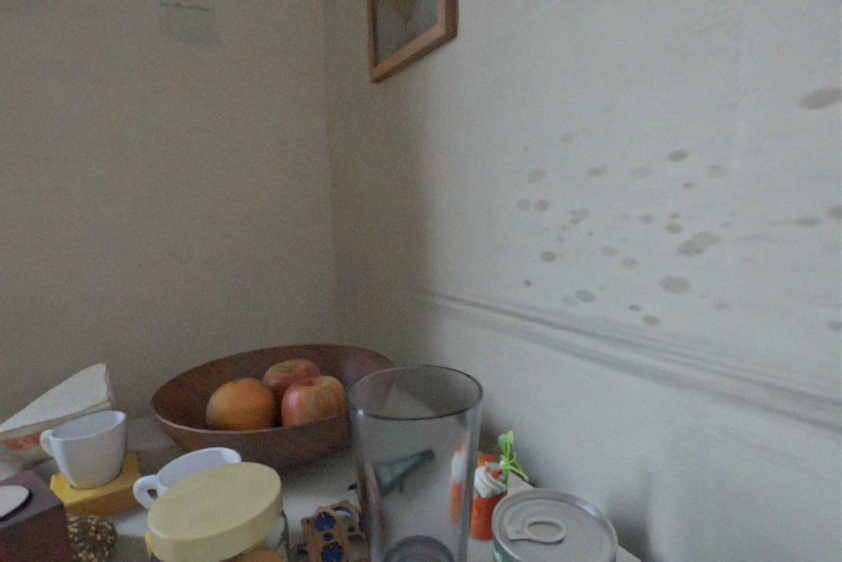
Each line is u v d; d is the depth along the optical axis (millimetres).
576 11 364
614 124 345
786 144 255
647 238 332
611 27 339
